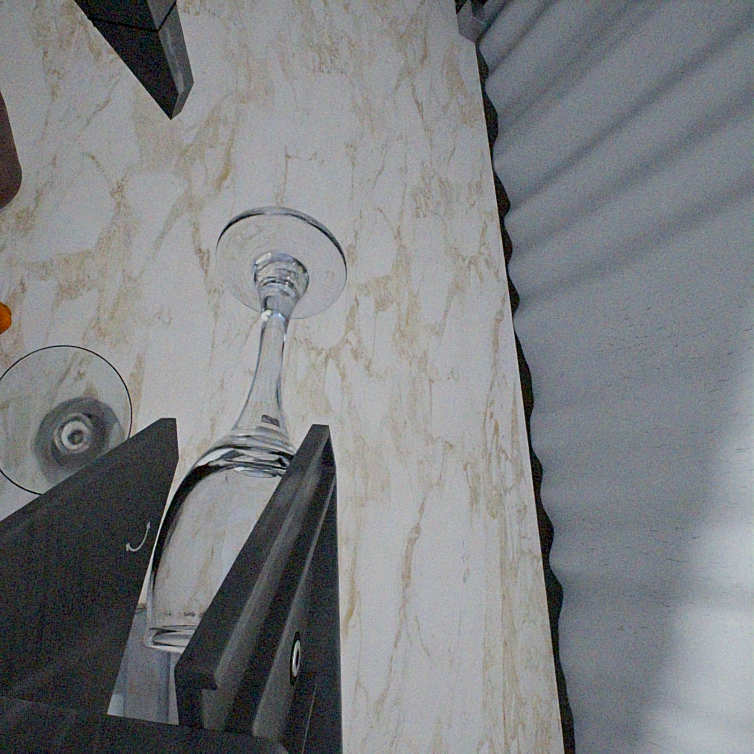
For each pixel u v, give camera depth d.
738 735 0.424
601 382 0.584
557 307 0.627
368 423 0.540
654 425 0.508
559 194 0.648
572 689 0.594
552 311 0.635
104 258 0.436
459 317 0.646
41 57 0.445
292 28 0.609
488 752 0.526
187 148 0.501
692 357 0.486
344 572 0.488
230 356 0.477
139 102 0.485
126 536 0.099
